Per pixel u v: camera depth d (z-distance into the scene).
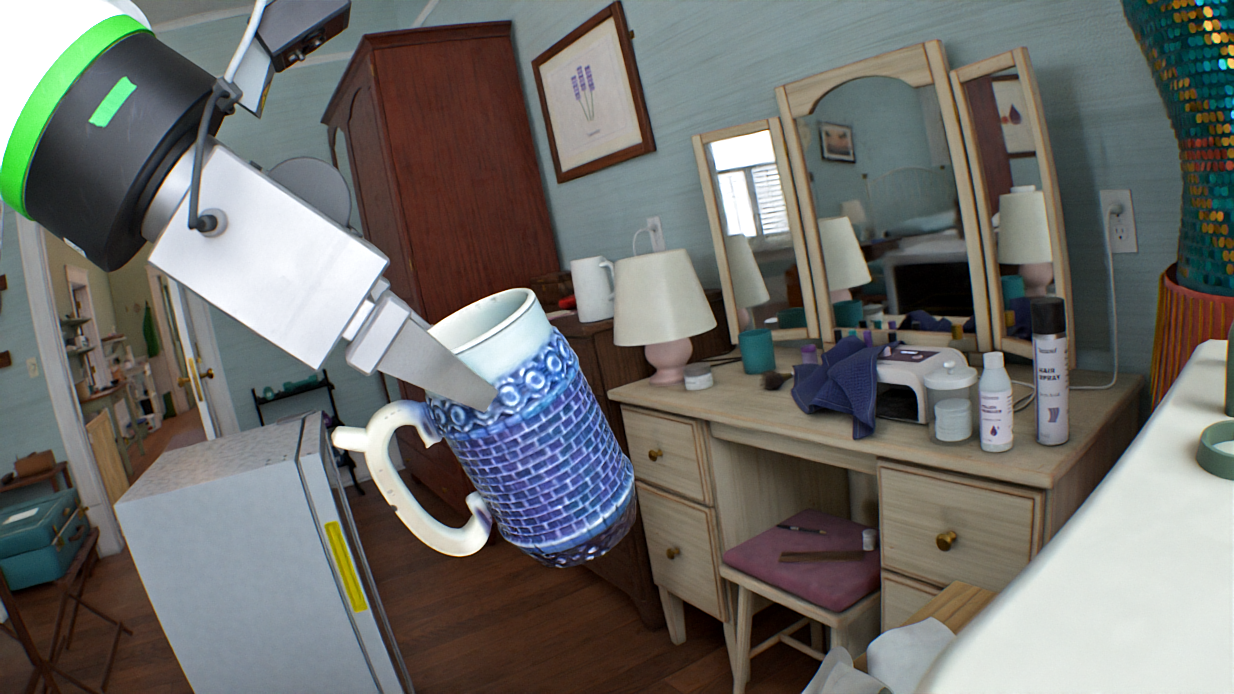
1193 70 0.401
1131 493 0.171
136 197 0.235
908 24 1.184
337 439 0.324
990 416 0.819
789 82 1.540
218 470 1.269
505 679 1.829
